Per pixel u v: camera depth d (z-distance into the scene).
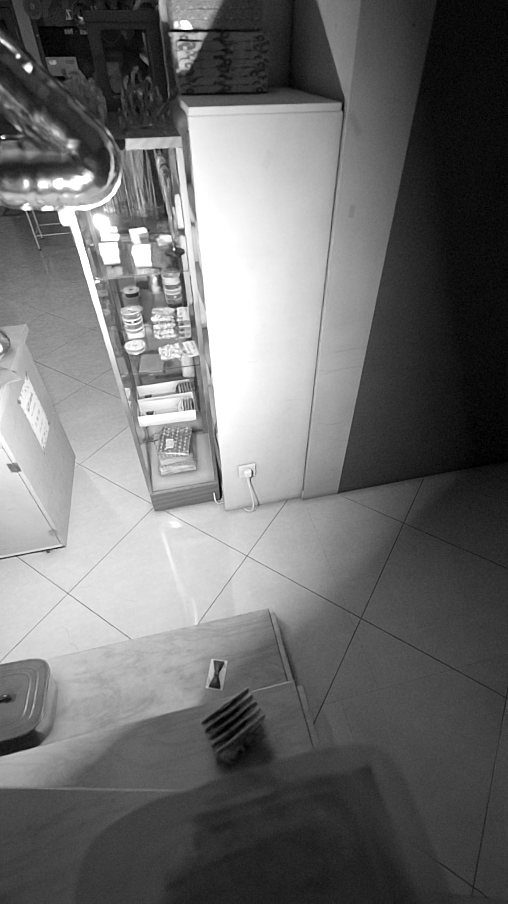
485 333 1.802
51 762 1.214
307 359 1.705
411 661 1.723
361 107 1.144
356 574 2.003
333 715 1.587
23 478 1.699
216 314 1.481
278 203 1.280
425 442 2.226
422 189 1.330
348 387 1.833
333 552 2.089
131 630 1.817
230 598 1.919
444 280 1.576
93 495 2.354
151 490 2.139
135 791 1.010
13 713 1.321
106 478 2.444
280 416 1.886
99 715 1.463
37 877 0.907
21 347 1.806
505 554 2.078
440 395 2.003
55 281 4.429
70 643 1.778
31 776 1.191
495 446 2.402
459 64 1.128
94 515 2.255
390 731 1.550
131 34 5.264
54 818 0.975
